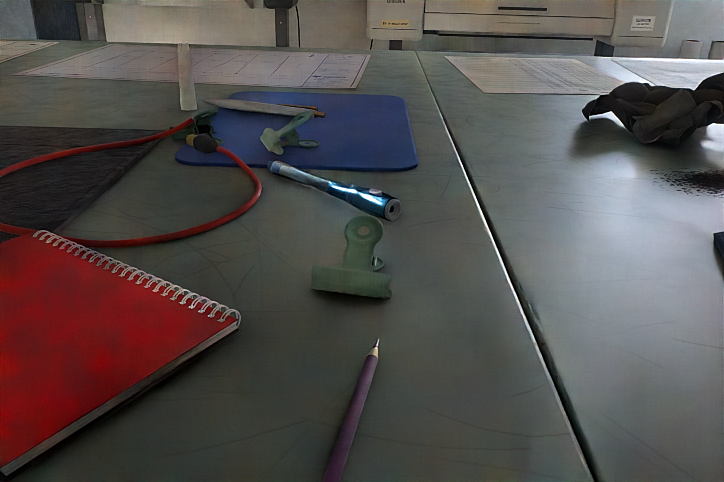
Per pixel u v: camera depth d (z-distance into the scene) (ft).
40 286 0.960
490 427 0.755
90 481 0.663
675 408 0.796
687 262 1.177
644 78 2.920
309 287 1.051
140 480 0.666
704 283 1.104
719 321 0.990
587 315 0.995
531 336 0.937
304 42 10.767
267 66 2.924
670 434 0.753
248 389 0.806
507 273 1.124
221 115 2.041
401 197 1.442
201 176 1.533
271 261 1.133
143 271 1.008
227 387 0.809
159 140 1.794
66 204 1.312
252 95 2.323
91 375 0.774
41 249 1.069
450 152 1.773
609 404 0.800
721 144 1.929
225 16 10.601
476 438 0.737
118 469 0.679
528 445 0.729
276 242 1.206
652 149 1.858
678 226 1.333
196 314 0.904
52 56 3.015
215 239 1.211
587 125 2.095
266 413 0.766
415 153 1.723
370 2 8.592
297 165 1.601
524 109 2.282
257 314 0.970
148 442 0.716
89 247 1.164
